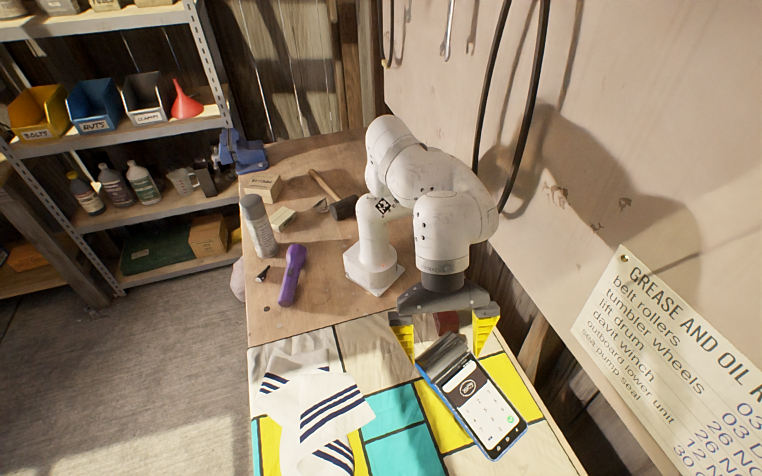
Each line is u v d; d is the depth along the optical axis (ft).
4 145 4.922
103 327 6.647
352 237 3.974
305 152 5.228
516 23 2.003
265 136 7.664
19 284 6.326
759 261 1.169
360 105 7.406
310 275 3.606
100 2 4.527
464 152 2.914
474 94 2.578
